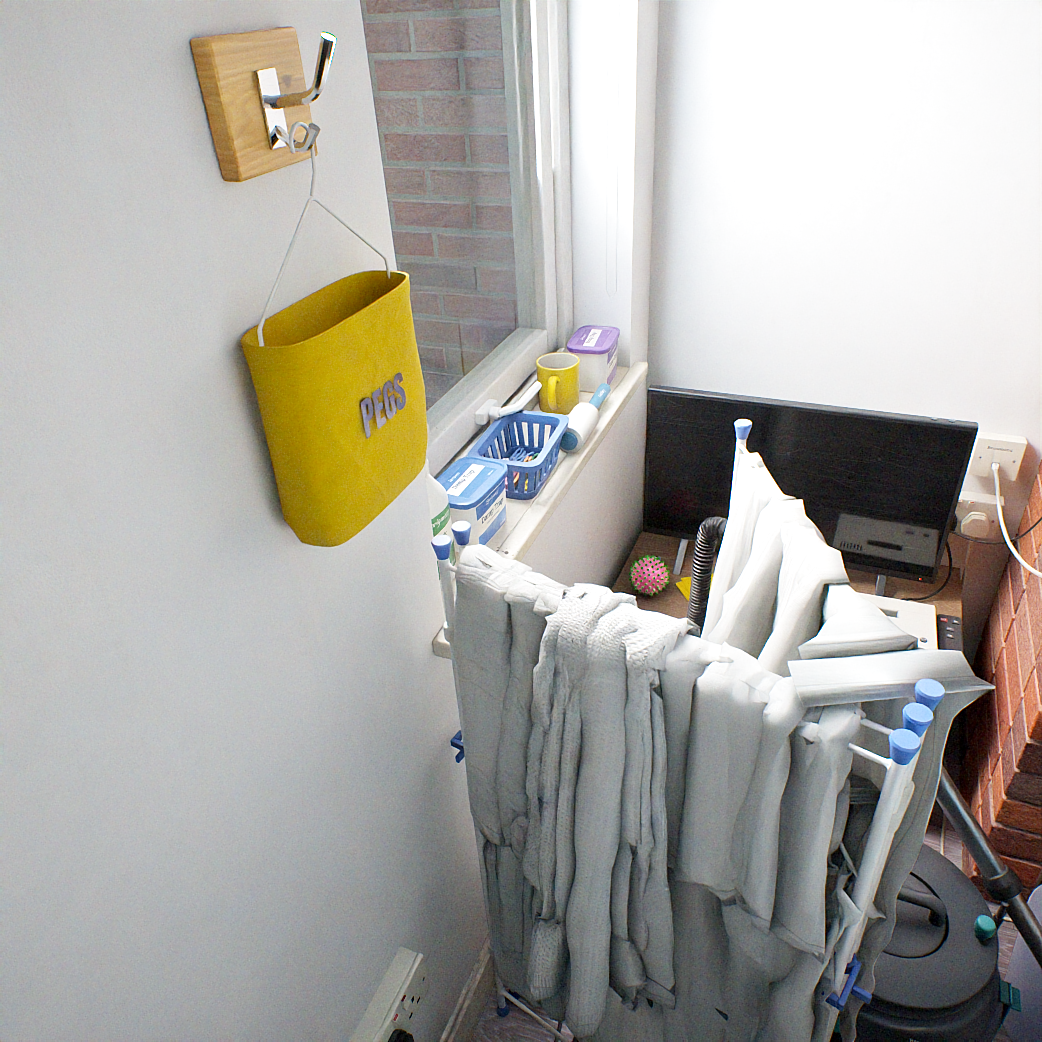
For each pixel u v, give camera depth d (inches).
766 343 68.73
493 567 35.82
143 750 24.58
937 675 29.05
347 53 27.78
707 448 68.60
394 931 43.88
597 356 63.00
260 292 25.85
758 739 29.28
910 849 32.43
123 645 23.16
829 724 27.72
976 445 65.37
